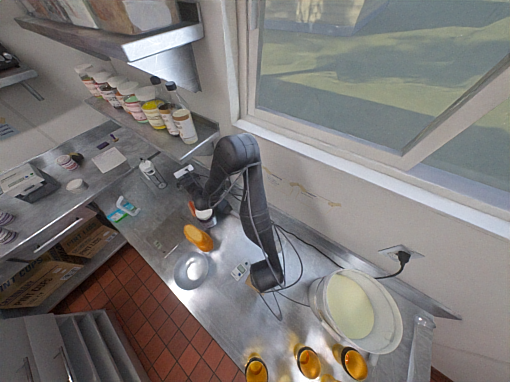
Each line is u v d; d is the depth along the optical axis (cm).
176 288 75.8
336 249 76.5
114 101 81.5
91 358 106.6
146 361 125.3
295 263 79.8
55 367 79.2
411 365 57.1
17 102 104.9
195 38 43.2
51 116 119.8
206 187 51.0
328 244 77.9
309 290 70.8
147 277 160.0
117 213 93.8
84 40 40.4
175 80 52.5
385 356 59.9
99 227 144.2
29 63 101.3
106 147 141.2
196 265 81.0
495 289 44.0
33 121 114.2
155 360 125.4
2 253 89.5
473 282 46.7
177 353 127.1
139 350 129.1
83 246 140.0
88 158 133.6
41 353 79.3
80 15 41.6
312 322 66.5
